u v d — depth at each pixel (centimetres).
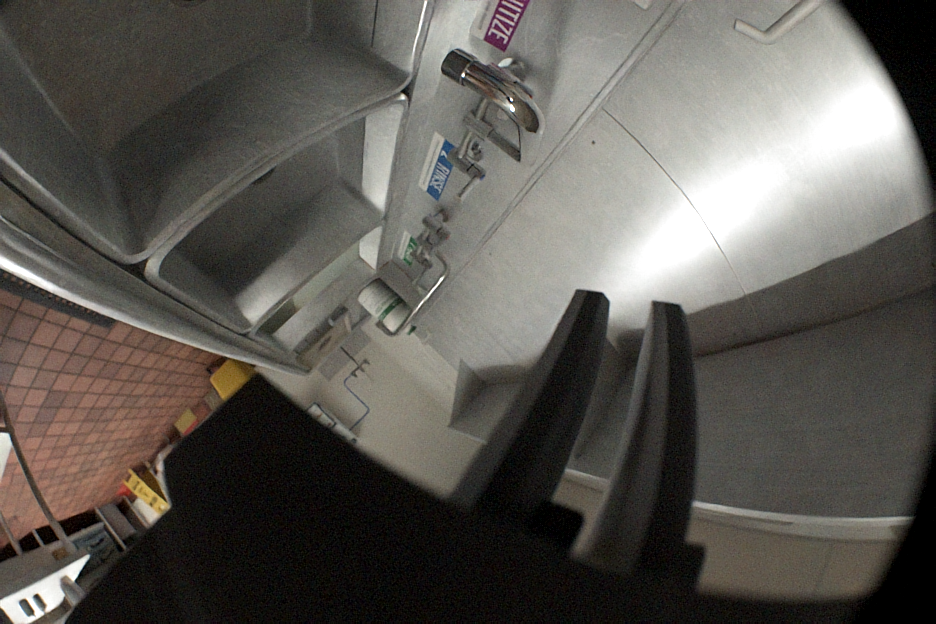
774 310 26.5
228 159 31.4
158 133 30.3
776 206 18.8
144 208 27.7
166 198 28.6
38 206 10.4
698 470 29.5
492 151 51.2
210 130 32.0
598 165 40.3
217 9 22.8
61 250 15.2
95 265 20.7
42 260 12.2
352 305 138.4
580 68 27.4
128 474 207.6
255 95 34.8
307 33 40.2
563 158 44.4
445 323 145.3
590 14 19.6
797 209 15.8
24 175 7.4
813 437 12.8
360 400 314.6
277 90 35.7
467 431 129.2
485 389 157.6
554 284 71.1
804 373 18.7
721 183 24.9
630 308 56.4
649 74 22.5
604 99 29.4
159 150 29.8
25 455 62.0
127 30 14.2
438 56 38.2
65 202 13.6
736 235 27.4
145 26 16.1
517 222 65.3
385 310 130.2
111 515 180.9
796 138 10.6
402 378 334.0
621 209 42.9
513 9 25.3
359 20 33.2
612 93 29.1
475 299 107.1
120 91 21.8
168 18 18.0
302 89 36.4
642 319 55.3
